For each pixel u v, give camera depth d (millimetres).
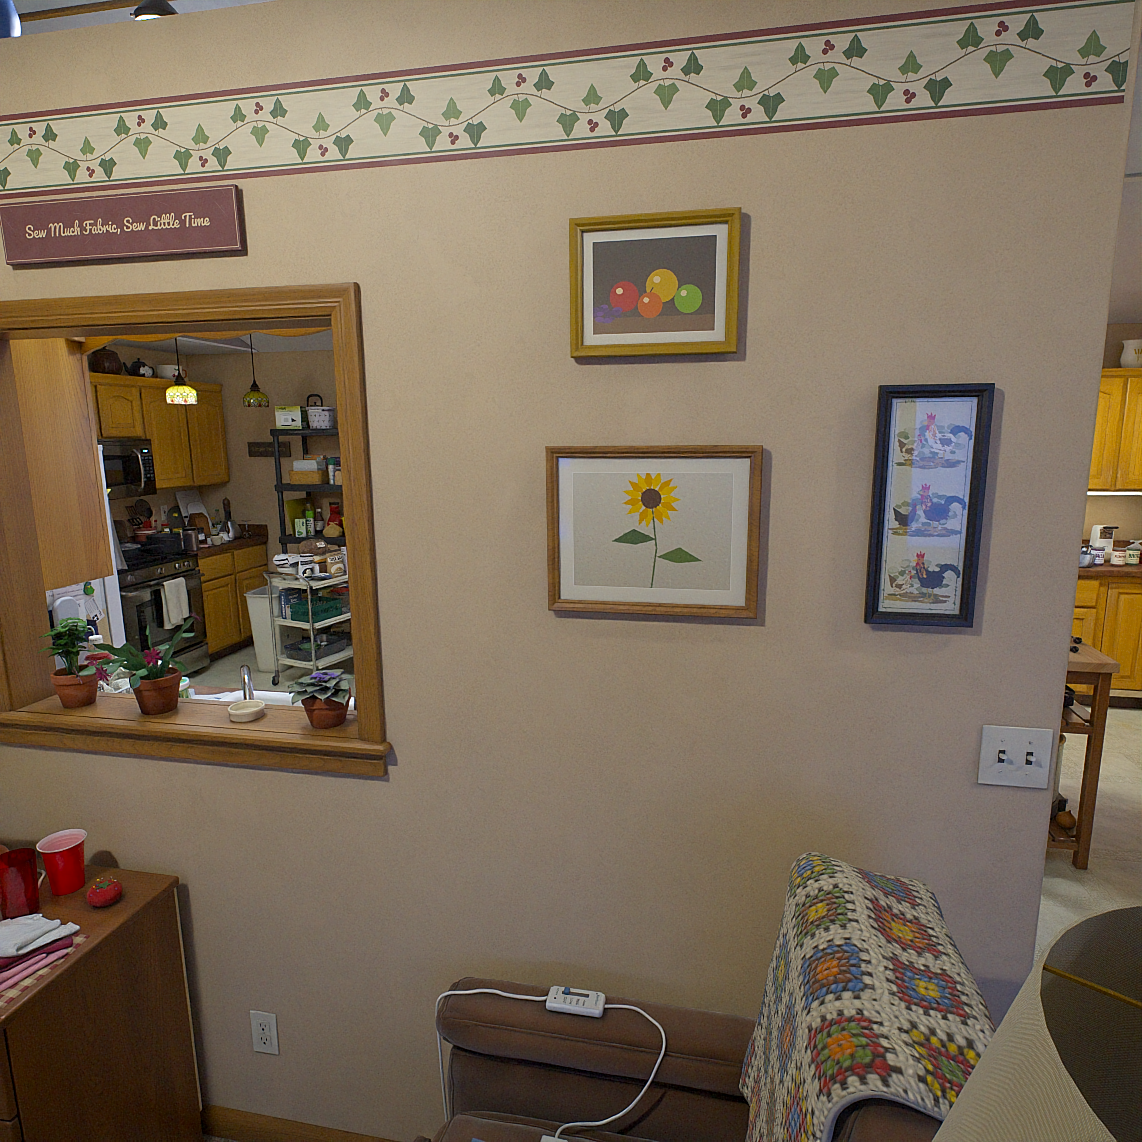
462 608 1503
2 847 1743
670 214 1268
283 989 1773
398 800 1614
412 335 1422
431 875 1632
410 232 1387
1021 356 1221
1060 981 404
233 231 1438
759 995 1524
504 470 1433
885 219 1225
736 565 1365
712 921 1515
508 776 1550
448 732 1560
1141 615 4541
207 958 1804
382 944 1692
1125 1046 443
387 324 1428
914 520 1289
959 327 1232
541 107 1301
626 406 1365
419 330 1417
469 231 1365
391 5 1322
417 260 1394
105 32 1437
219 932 1782
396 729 1584
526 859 1577
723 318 1293
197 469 5887
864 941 962
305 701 1640
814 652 1376
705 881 1503
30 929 1524
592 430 1385
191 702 1830
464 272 1380
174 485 5647
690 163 1269
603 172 1300
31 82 1487
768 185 1251
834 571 1342
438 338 1413
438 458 1456
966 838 1381
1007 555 1279
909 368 1258
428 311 1407
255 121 1409
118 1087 1593
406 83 1340
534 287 1360
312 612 5054
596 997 1467
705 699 1434
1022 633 1297
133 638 4851
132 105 1452
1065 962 394
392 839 1636
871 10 1177
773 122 1232
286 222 1432
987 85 1163
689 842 1494
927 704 1351
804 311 1275
